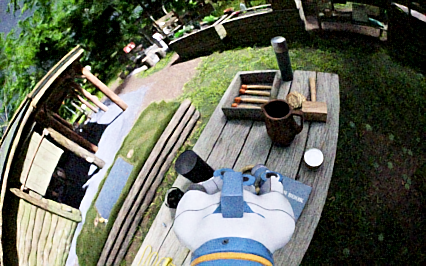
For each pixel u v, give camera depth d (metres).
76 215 2.761
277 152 0.626
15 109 10.820
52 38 6.900
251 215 0.104
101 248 1.501
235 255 0.077
